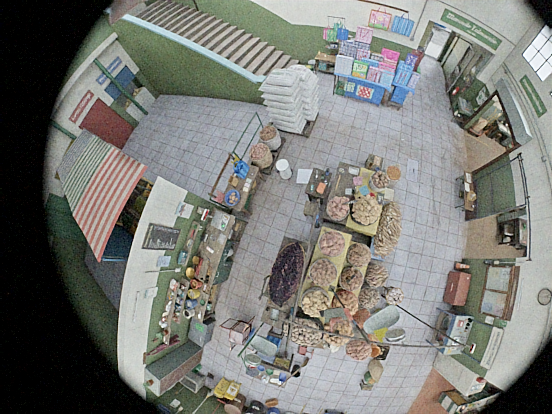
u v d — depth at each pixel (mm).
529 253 1796
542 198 1813
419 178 4646
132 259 1583
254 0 3832
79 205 1635
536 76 1829
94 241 1455
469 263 3482
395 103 5243
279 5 3983
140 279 1649
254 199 4396
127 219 2817
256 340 2395
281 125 4746
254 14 4376
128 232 2893
